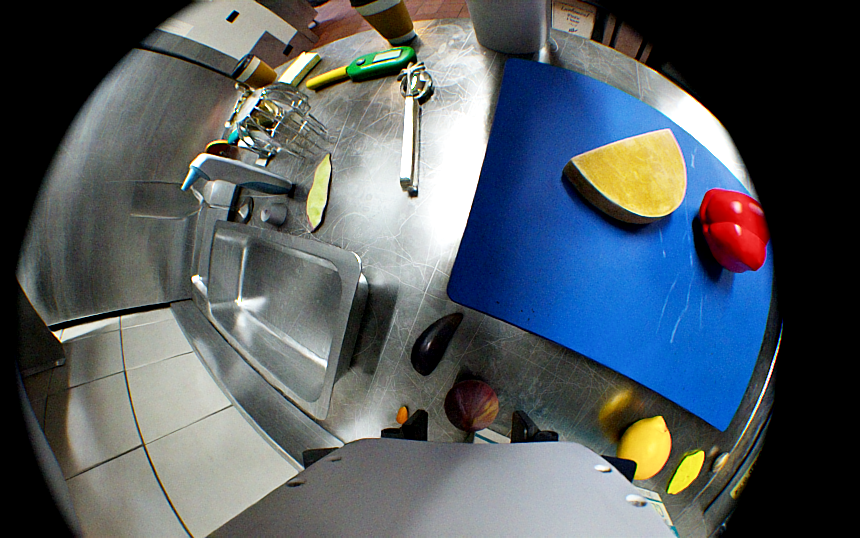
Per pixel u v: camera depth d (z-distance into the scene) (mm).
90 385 135
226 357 374
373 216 223
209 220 394
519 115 124
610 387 150
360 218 230
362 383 269
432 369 209
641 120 62
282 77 219
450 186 185
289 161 261
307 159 246
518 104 120
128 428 150
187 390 279
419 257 212
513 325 172
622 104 66
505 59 113
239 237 307
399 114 184
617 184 88
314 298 273
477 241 170
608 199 97
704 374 77
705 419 72
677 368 99
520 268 160
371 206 222
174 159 282
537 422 189
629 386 140
